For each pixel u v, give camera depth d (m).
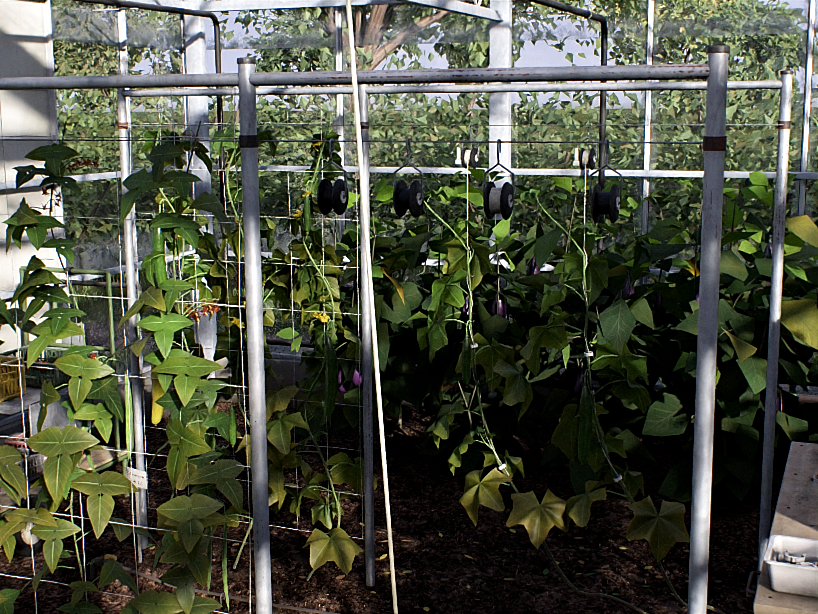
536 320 5.510
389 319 5.386
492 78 2.062
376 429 5.588
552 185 5.918
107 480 2.553
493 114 6.321
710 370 2.002
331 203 2.241
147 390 6.742
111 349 5.319
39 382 5.087
